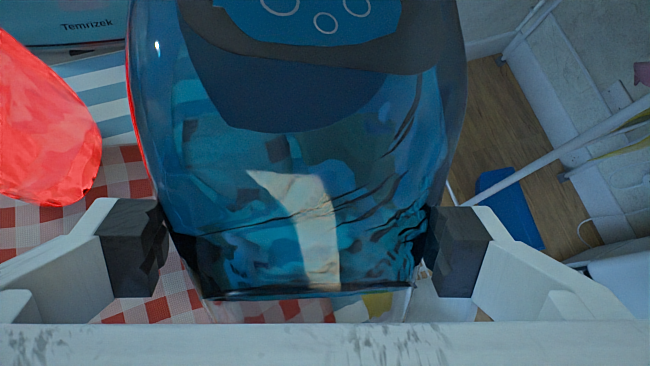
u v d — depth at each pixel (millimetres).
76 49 414
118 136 374
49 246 80
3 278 71
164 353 52
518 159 1471
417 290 1232
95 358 50
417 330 59
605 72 1247
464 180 1410
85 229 86
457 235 95
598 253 1207
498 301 95
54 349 51
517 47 1525
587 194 1427
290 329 58
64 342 52
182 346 53
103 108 379
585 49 1287
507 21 1408
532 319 88
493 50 1562
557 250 1384
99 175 359
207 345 54
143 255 89
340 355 53
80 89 381
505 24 1424
